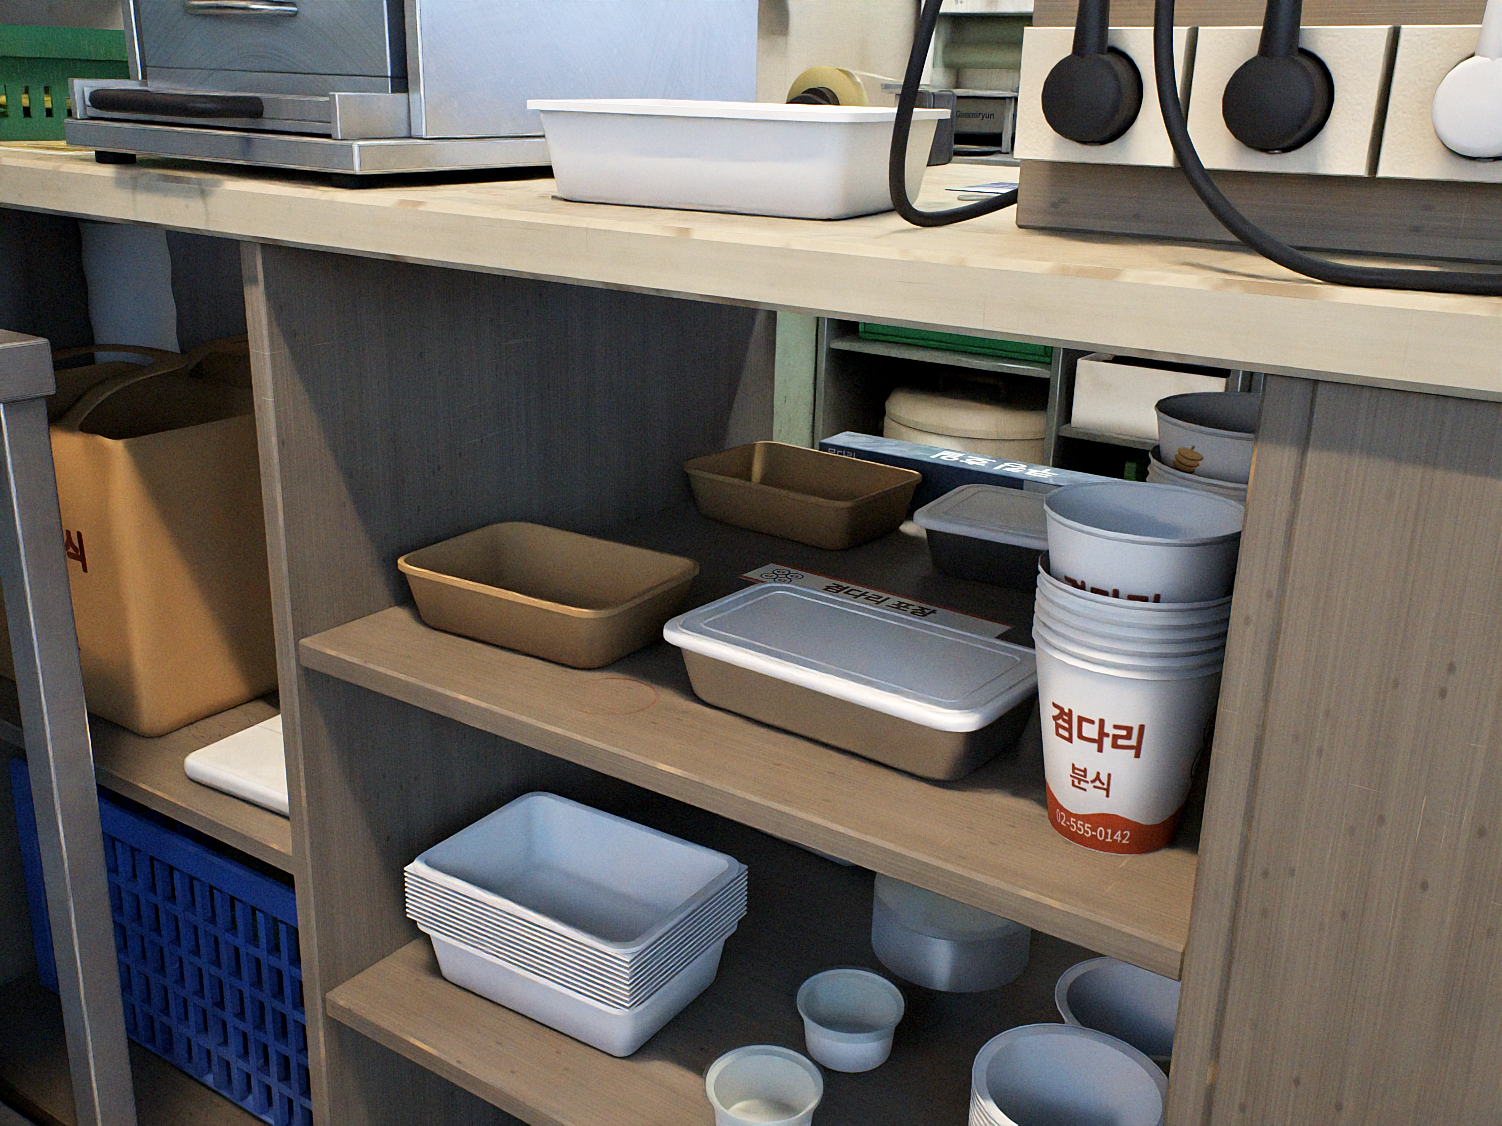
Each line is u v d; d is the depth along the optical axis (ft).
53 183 3.018
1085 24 1.936
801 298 2.059
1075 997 3.051
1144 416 7.379
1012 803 2.420
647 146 2.384
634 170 2.415
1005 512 3.499
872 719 2.490
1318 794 1.853
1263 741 1.878
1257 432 1.786
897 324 1.993
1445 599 1.708
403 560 3.071
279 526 2.944
